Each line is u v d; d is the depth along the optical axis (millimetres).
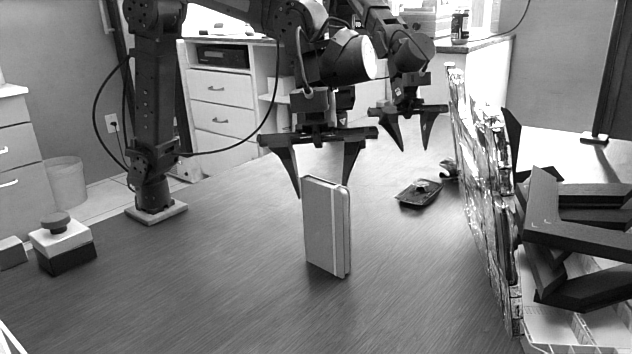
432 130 1293
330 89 620
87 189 2784
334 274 640
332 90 619
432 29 1694
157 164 771
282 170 1038
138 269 673
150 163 773
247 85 2228
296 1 577
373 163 1059
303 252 702
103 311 584
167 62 717
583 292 518
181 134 2617
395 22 944
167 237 762
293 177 608
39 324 563
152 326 554
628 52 1735
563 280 531
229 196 912
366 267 658
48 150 2624
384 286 613
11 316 580
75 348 522
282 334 533
